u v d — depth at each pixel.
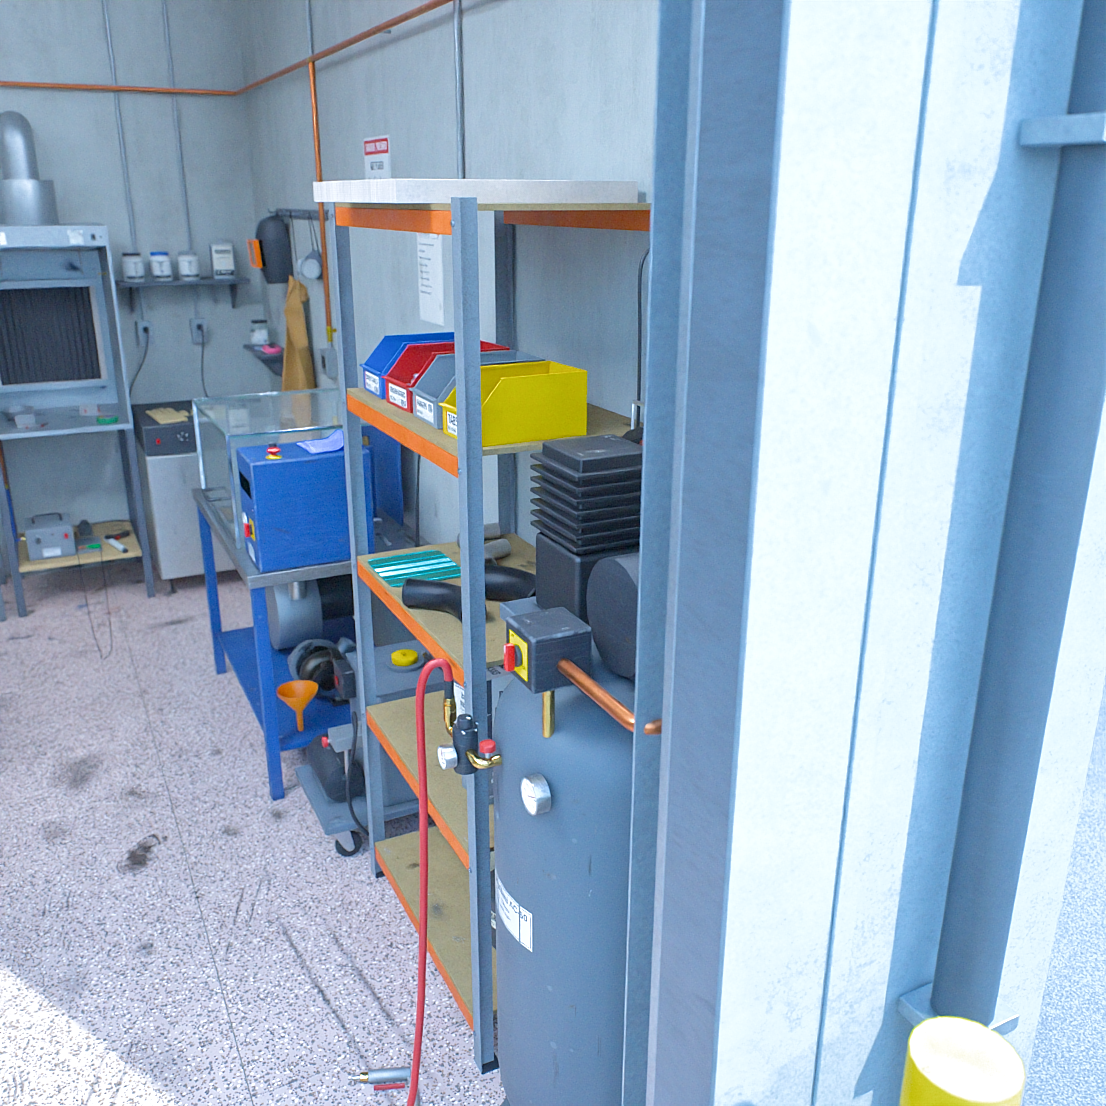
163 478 4.834
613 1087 1.728
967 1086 1.043
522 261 2.573
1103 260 1.027
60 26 4.699
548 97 2.332
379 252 3.575
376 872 2.982
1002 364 1.142
